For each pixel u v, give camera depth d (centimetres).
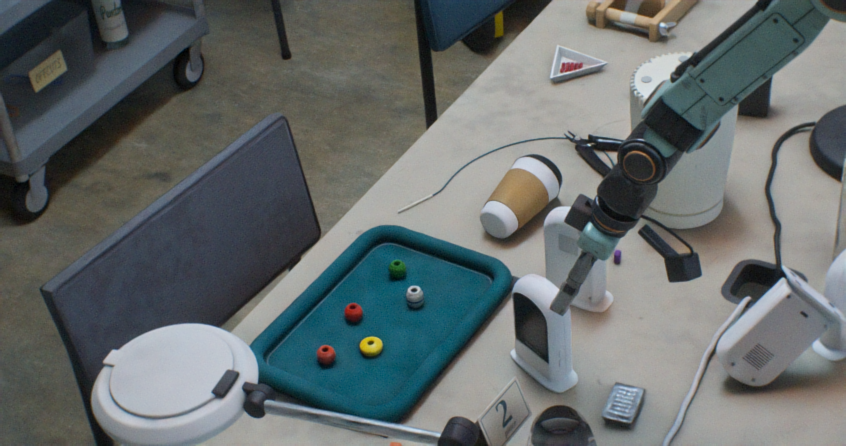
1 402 257.9
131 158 316.0
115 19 320.1
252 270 177.6
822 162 171.0
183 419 109.7
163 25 331.6
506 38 343.3
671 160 123.1
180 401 110.8
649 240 129.0
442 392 147.2
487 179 175.8
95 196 305.7
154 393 111.8
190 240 168.0
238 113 326.9
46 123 302.4
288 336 154.8
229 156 170.5
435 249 163.0
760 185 170.2
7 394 259.4
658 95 118.7
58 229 297.5
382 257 164.2
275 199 178.5
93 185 309.0
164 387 112.2
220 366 113.5
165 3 335.6
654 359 148.5
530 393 146.0
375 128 317.4
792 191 168.8
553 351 143.1
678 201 162.1
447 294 158.1
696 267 128.0
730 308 153.7
